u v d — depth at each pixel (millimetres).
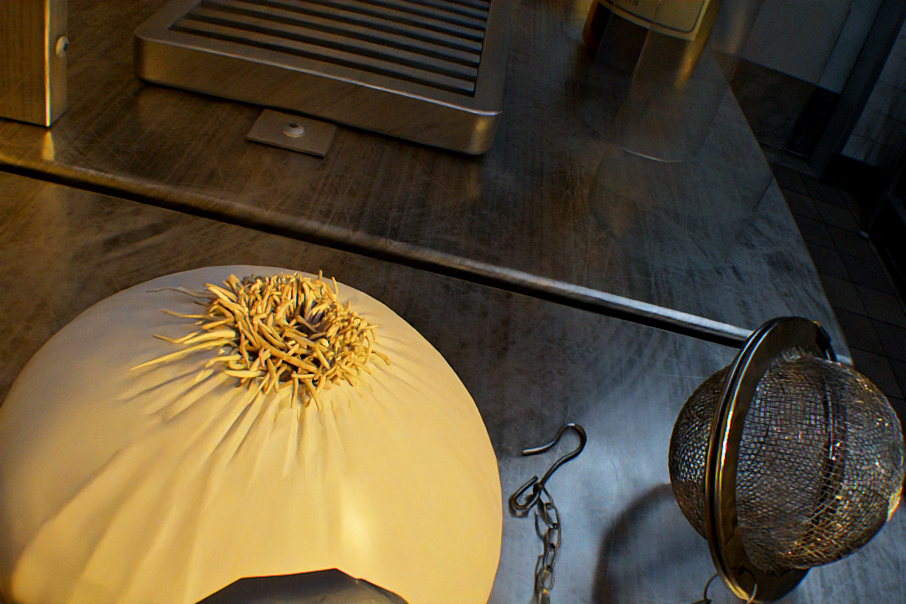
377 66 310
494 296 250
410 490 104
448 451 112
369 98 297
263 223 257
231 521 92
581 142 349
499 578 174
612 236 295
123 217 237
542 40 441
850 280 2021
